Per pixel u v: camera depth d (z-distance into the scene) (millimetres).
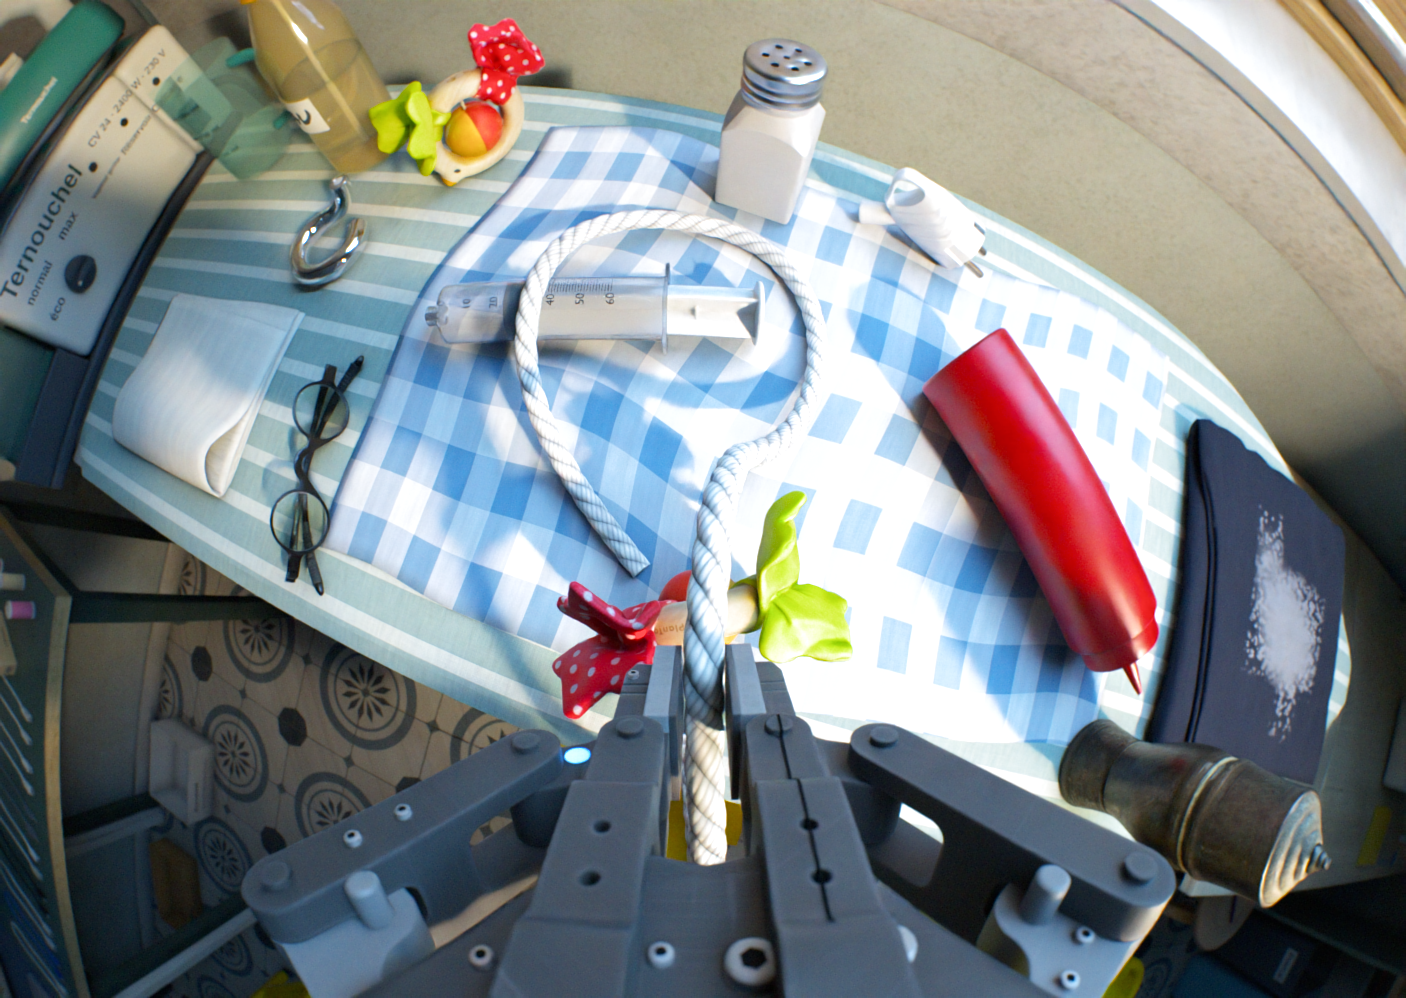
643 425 253
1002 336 198
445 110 218
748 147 215
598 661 166
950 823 62
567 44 353
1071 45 182
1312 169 112
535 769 80
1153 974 914
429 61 389
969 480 245
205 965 1035
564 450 236
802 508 246
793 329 257
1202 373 247
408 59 387
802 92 176
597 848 57
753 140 209
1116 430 244
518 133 264
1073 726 227
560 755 86
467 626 246
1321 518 211
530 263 266
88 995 353
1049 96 240
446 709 1125
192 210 294
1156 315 254
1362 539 369
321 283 267
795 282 250
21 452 237
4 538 424
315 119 222
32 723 389
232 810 1105
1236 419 242
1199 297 314
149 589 1081
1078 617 199
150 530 981
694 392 254
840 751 87
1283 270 215
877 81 305
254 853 1089
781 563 178
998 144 309
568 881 51
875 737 80
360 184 283
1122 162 252
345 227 278
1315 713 197
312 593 251
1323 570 207
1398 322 124
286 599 252
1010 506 213
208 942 785
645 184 270
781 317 258
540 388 229
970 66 253
